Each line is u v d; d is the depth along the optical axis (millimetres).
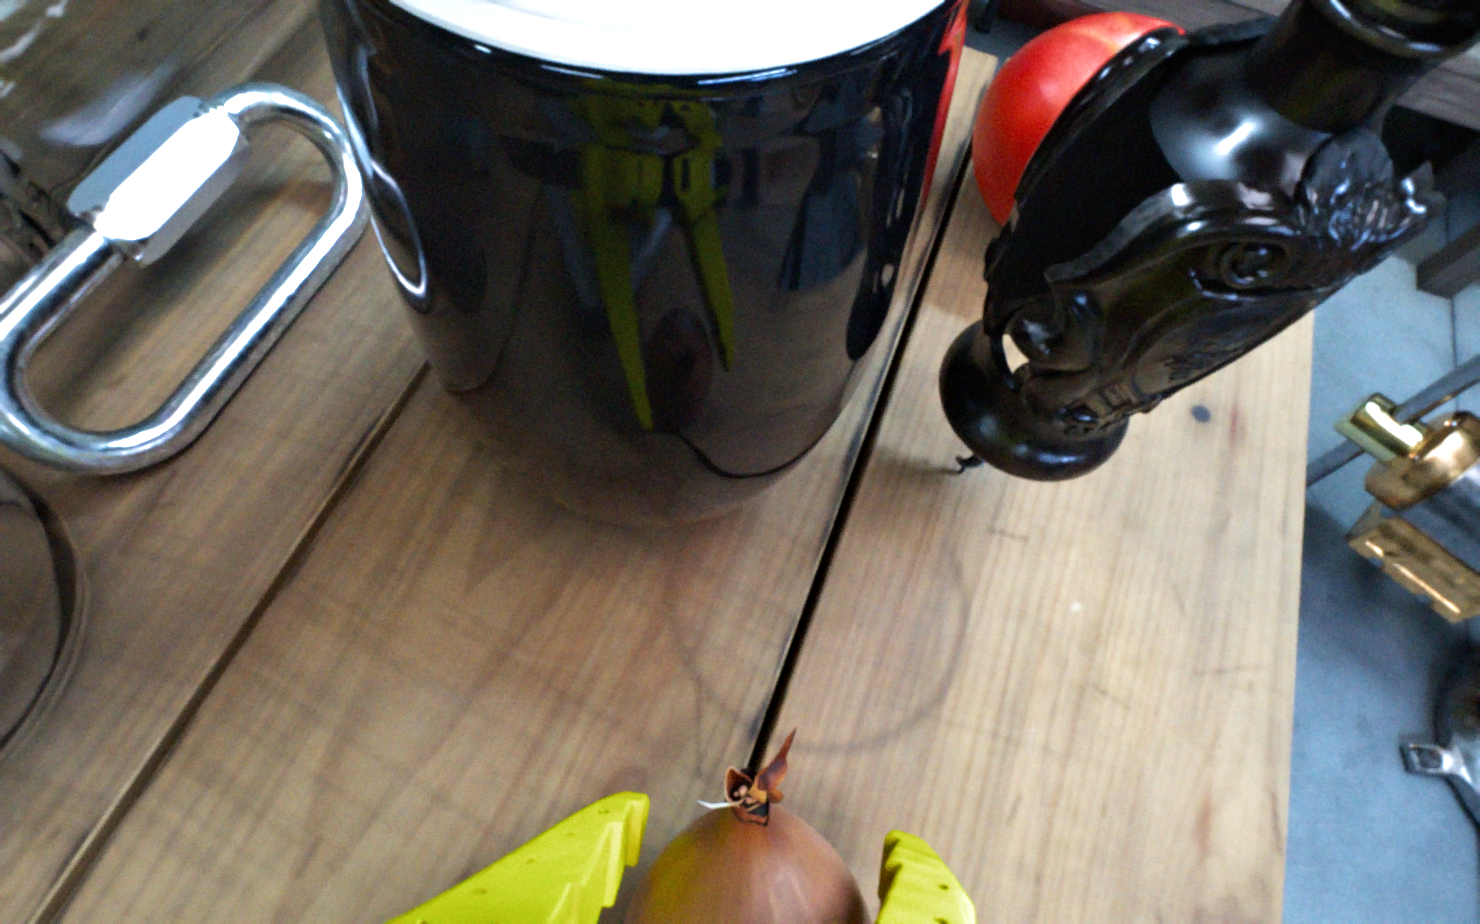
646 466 115
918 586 181
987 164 205
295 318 199
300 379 191
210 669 161
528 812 154
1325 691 1070
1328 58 82
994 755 166
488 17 60
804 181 75
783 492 189
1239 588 188
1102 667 176
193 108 174
